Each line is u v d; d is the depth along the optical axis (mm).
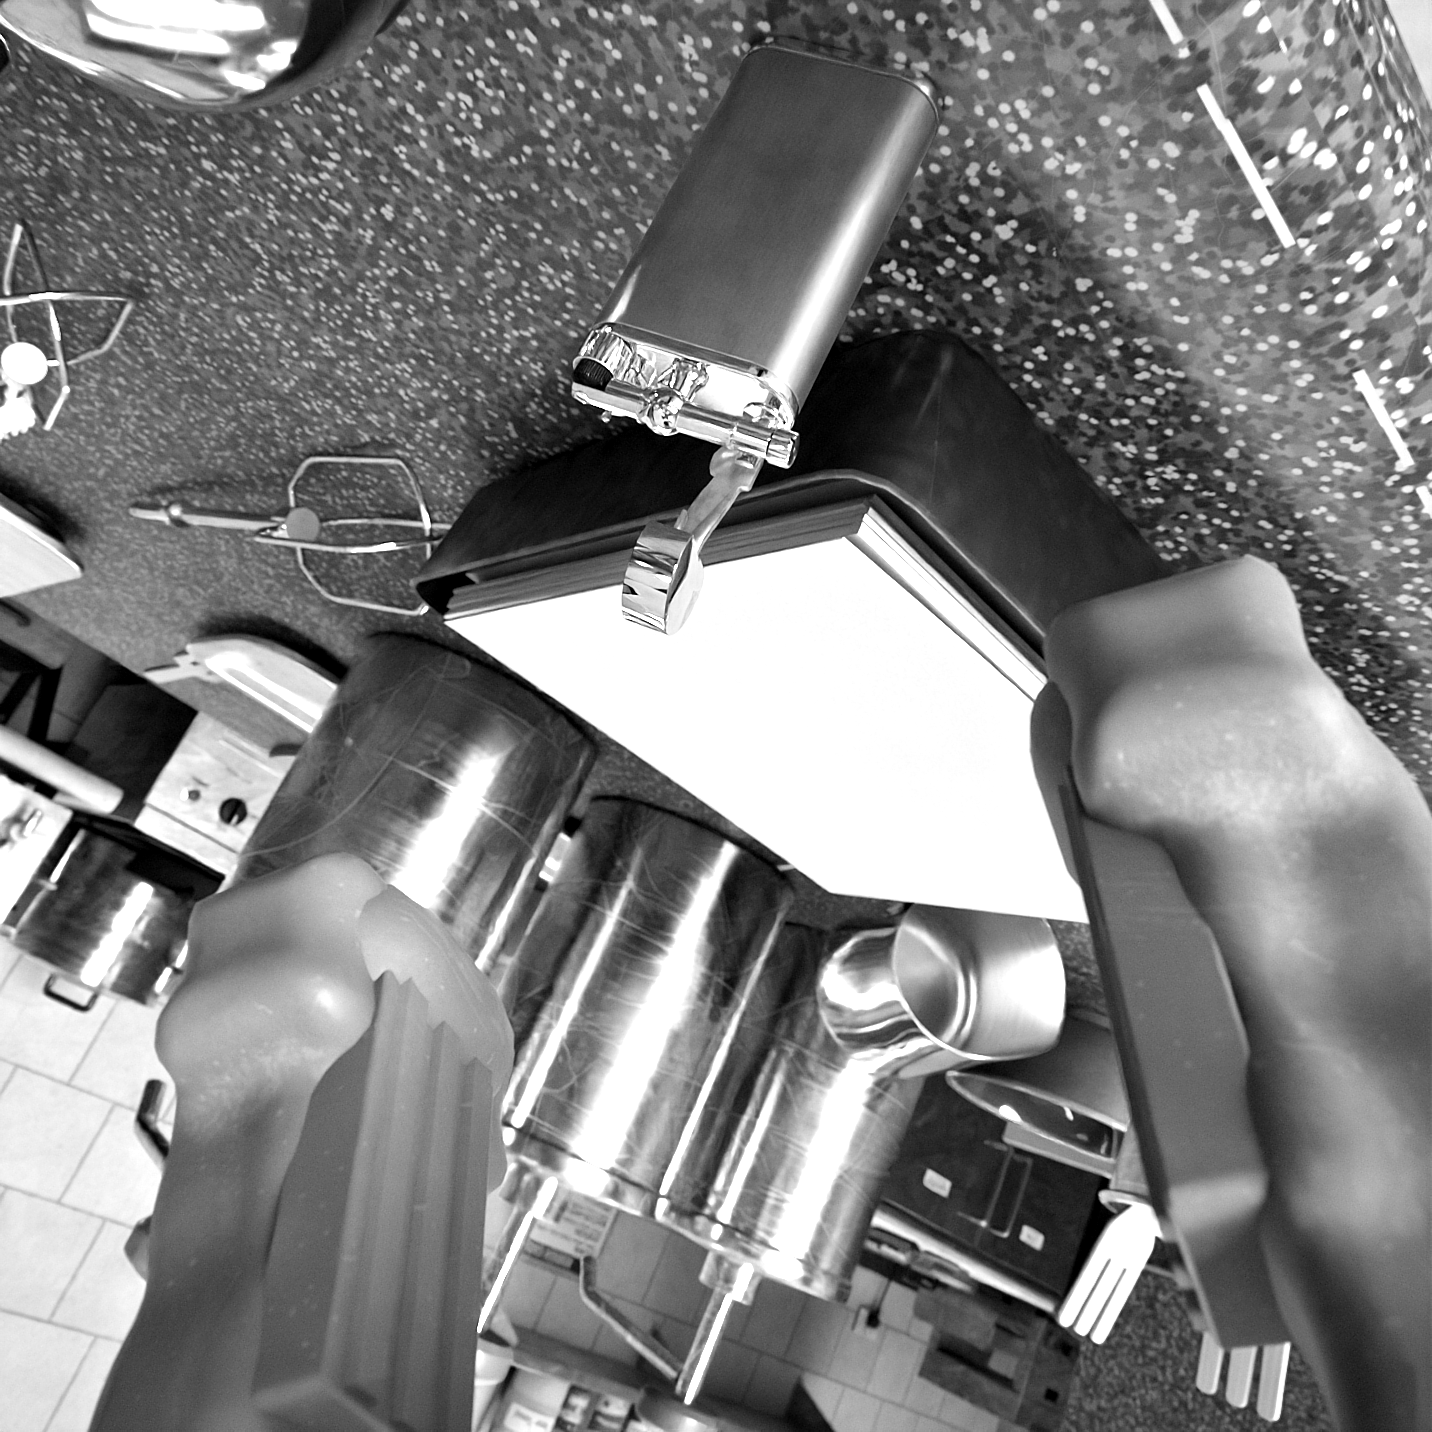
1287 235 187
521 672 368
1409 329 199
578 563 305
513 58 219
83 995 2488
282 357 356
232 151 278
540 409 321
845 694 284
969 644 242
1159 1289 1477
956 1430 4254
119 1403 75
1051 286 214
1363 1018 63
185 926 2301
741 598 262
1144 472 246
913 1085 688
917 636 245
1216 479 239
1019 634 260
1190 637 75
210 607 631
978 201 204
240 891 95
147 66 184
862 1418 3955
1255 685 71
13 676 2399
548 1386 2887
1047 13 171
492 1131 101
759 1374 3670
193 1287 80
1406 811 70
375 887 96
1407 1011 62
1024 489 233
